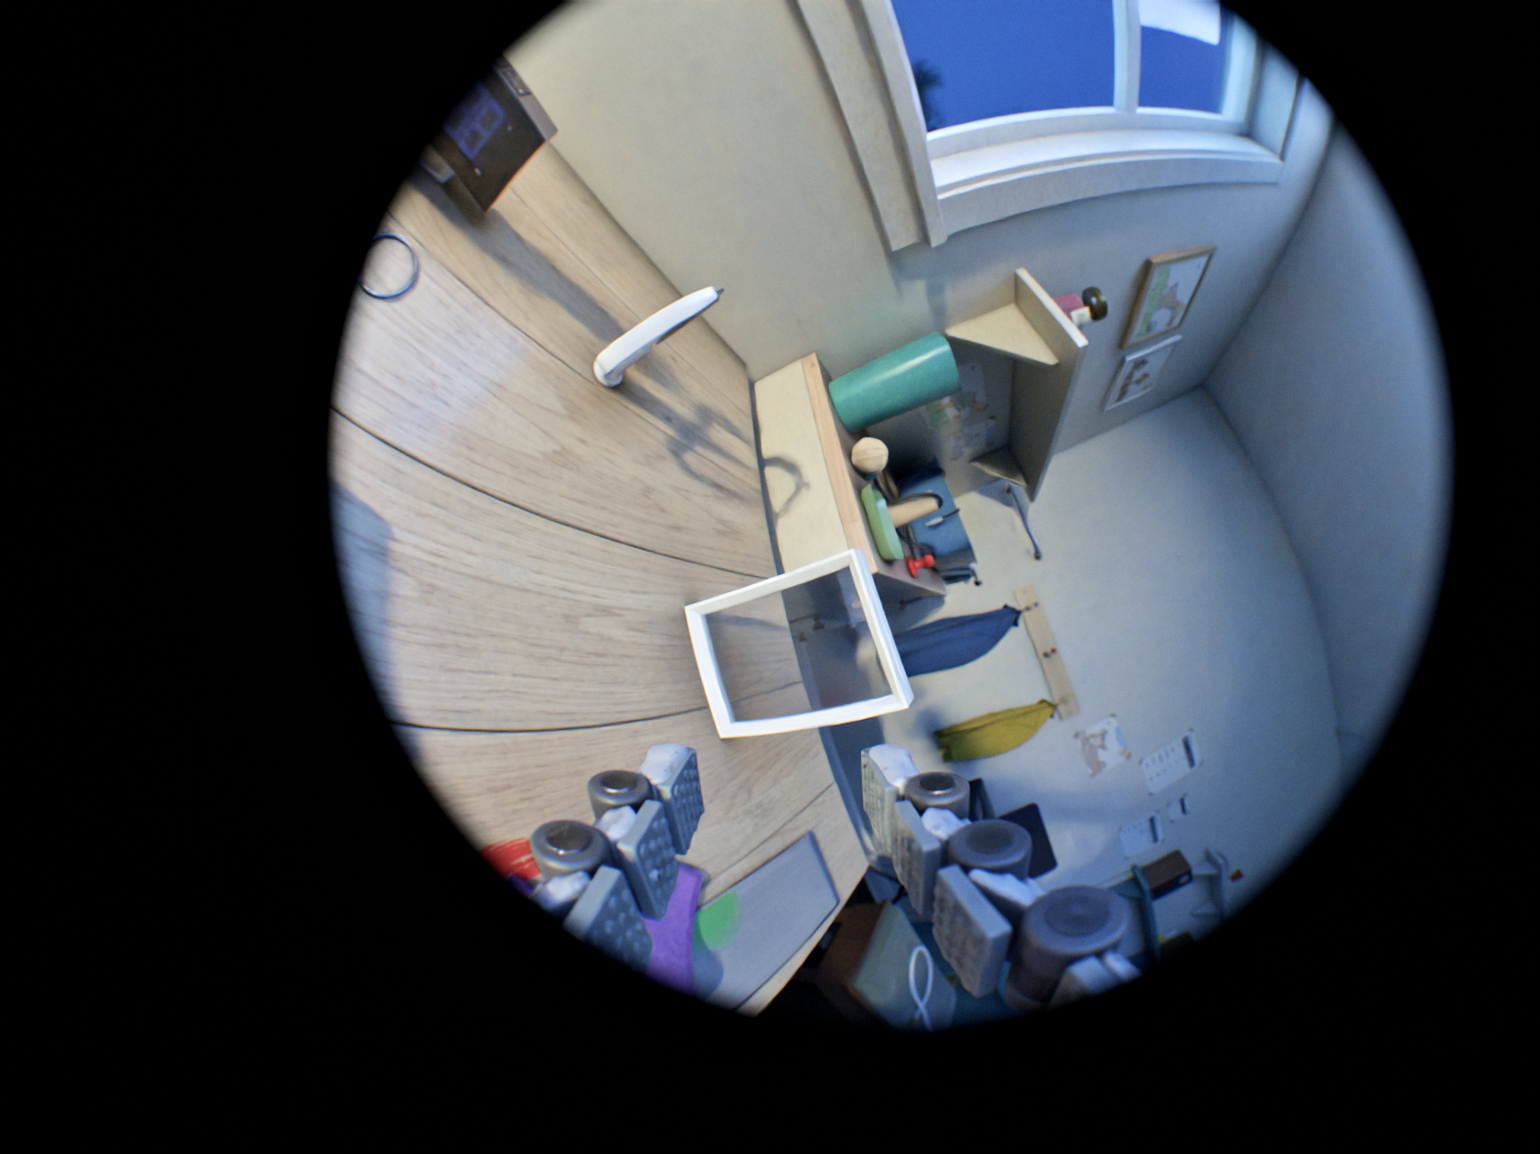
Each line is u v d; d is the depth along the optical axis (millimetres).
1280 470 1088
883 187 405
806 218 425
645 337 210
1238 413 1298
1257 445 1217
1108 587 1326
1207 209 514
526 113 75
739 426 508
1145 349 998
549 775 86
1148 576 1287
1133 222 544
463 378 115
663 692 199
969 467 1393
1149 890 521
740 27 172
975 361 829
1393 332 316
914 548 904
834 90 271
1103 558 1378
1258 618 1021
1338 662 670
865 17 188
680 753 64
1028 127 436
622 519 236
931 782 62
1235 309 932
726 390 505
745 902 121
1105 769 1010
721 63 204
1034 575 1438
